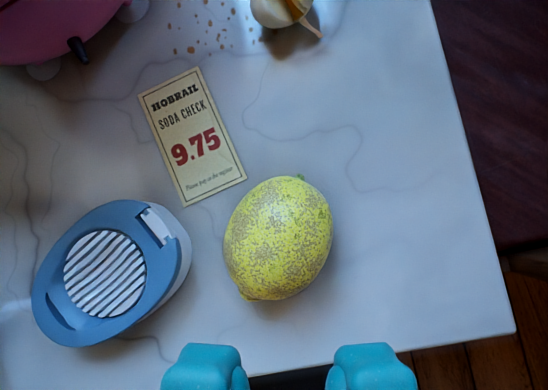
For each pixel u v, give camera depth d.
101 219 0.301
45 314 0.302
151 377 0.324
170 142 0.335
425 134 0.310
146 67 0.344
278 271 0.249
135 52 0.346
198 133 0.332
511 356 0.976
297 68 0.327
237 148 0.328
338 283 0.310
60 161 0.348
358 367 0.085
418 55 0.315
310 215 0.255
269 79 0.329
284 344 0.312
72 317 0.301
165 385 0.083
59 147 0.349
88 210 0.341
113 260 0.307
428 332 0.299
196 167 0.330
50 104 0.353
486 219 0.300
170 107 0.337
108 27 0.351
